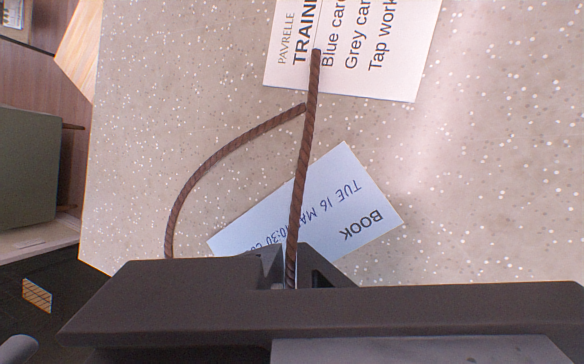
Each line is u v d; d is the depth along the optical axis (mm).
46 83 1798
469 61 85
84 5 1545
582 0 74
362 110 97
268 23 106
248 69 111
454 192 90
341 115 100
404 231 96
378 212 98
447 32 86
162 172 133
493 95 83
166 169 132
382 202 97
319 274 76
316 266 78
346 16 95
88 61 1579
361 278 103
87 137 1711
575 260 80
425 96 90
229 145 113
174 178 131
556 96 78
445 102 88
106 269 155
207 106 120
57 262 1356
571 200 79
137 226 143
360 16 93
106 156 145
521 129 82
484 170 86
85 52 1580
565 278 82
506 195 85
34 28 1784
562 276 82
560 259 82
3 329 934
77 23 1579
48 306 938
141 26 128
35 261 1319
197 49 119
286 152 109
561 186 80
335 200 103
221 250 124
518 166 83
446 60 87
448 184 90
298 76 103
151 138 133
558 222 81
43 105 1832
